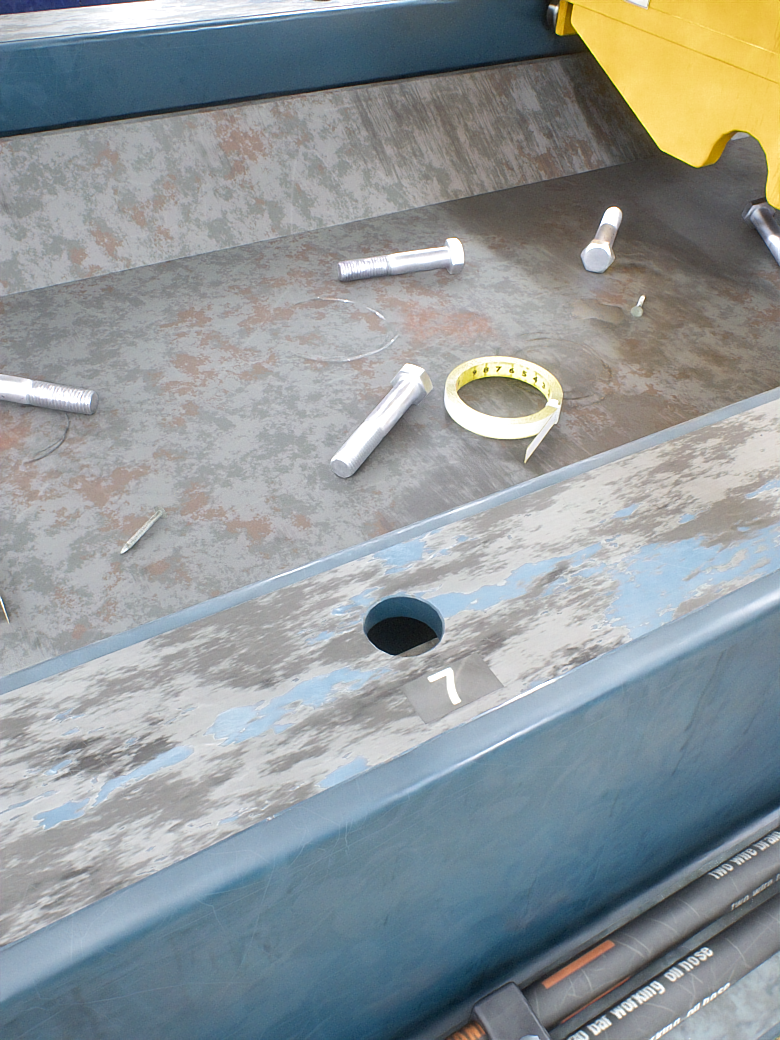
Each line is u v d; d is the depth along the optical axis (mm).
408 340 726
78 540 545
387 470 605
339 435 631
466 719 280
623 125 1033
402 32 928
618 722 313
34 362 682
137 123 834
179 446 615
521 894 378
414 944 347
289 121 889
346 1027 367
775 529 350
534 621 311
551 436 639
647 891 473
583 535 343
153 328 724
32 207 781
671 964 447
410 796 265
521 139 979
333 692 286
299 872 257
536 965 444
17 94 784
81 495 575
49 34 783
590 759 321
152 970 248
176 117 849
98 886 237
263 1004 305
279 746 270
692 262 845
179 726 274
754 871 462
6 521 555
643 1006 411
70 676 286
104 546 542
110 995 244
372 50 923
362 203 891
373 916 307
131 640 299
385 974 351
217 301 759
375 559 330
